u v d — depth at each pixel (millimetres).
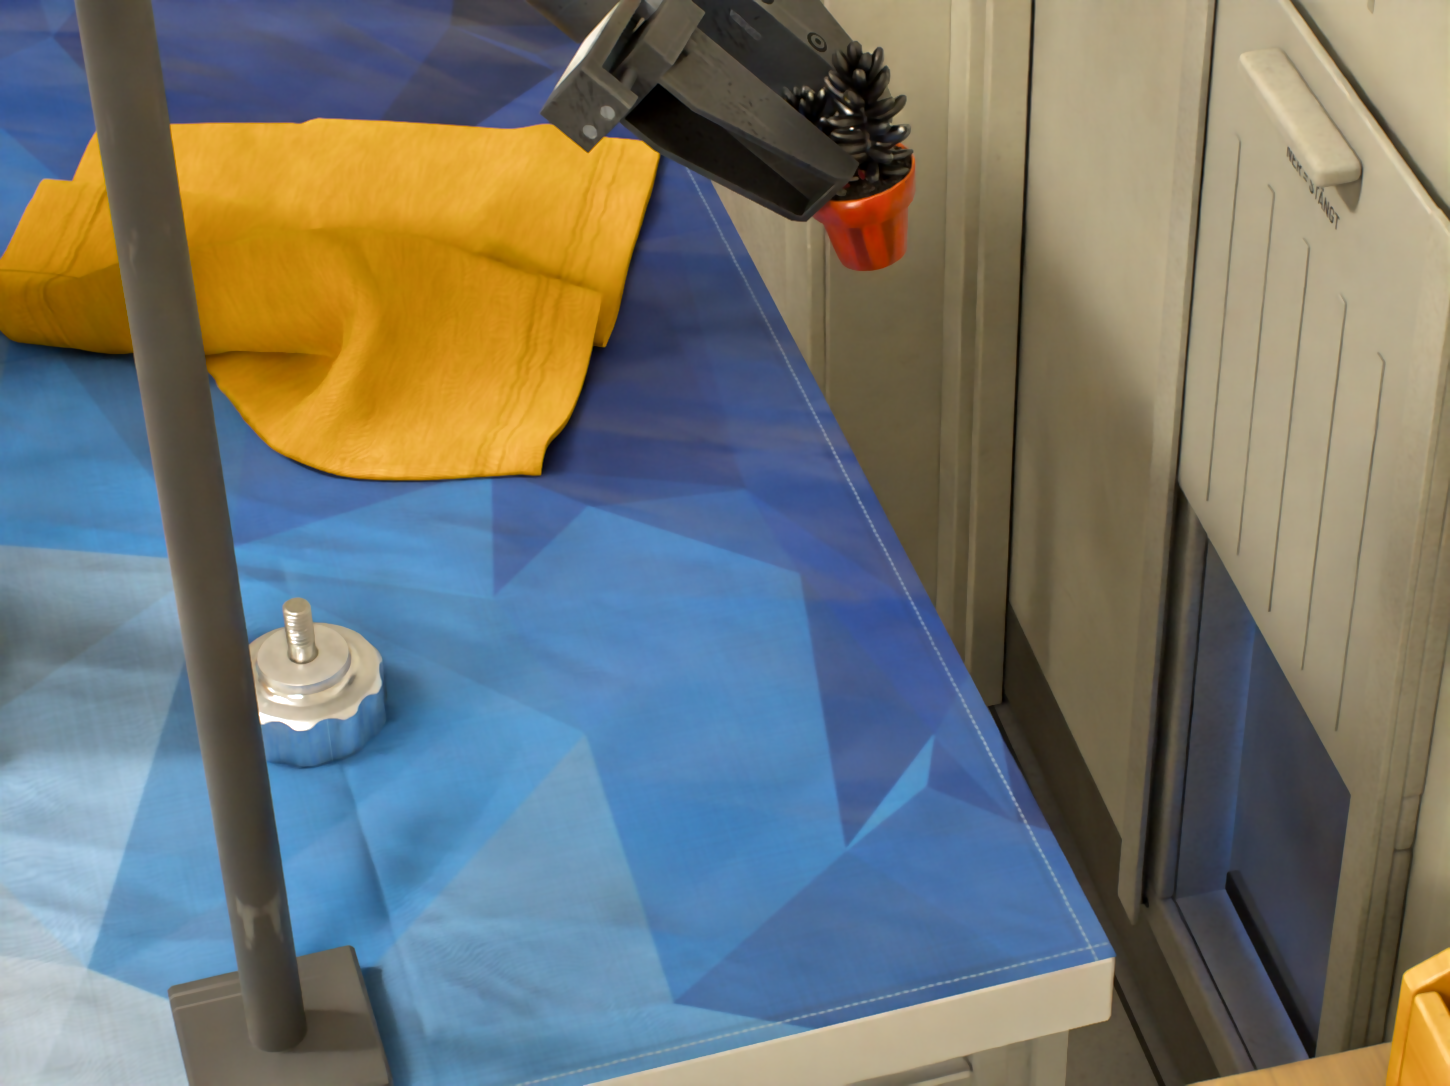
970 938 1098
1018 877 1118
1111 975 1096
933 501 2289
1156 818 2008
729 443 1293
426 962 1095
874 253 1155
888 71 1124
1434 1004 943
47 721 1185
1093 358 2008
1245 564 1744
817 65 1150
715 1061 1066
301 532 1259
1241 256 1668
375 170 1423
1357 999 1689
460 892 1119
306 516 1266
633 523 1259
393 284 1308
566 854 1131
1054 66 1982
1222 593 1883
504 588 1233
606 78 1068
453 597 1229
